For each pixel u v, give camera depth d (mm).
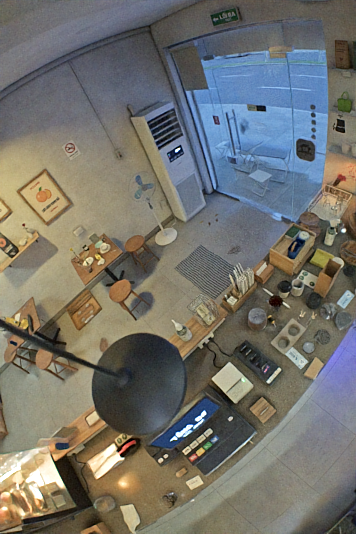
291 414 1599
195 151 3239
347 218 1593
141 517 808
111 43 1765
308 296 1296
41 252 2586
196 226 3444
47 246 2605
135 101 2347
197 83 2246
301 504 1047
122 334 2698
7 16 215
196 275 2878
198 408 817
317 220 1528
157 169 2931
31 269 2594
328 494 1013
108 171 2642
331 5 651
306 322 1263
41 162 2083
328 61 1044
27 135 1841
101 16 925
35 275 2668
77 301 3266
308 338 1200
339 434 1319
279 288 1353
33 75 1511
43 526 682
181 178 3029
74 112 2013
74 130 2124
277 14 980
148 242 3581
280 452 1425
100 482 998
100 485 984
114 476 1013
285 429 1537
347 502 880
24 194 2122
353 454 1151
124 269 3387
